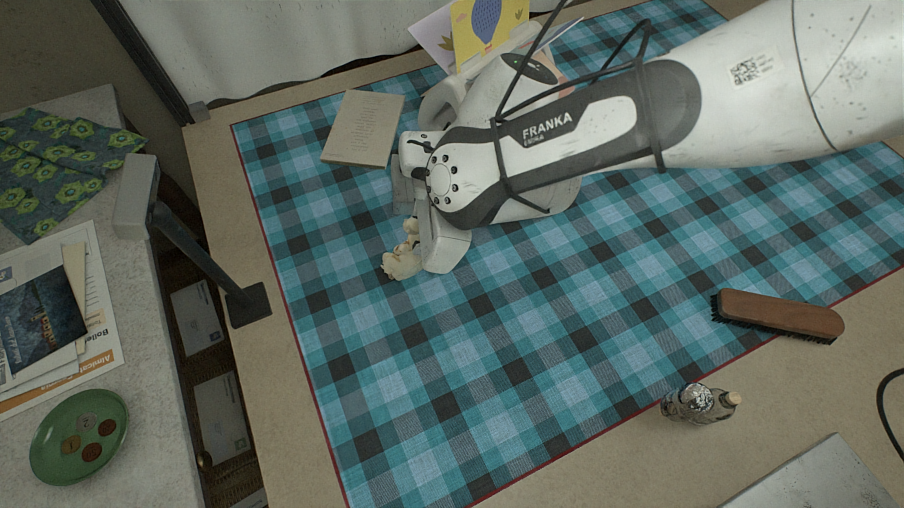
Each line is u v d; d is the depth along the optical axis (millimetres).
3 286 698
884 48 226
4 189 797
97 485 569
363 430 606
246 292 695
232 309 680
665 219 789
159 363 649
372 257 742
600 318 693
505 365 654
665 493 574
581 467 588
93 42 998
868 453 602
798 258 752
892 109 239
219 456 1140
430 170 422
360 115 891
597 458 594
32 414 611
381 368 649
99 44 1006
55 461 575
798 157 292
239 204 793
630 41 1042
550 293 713
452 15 656
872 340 683
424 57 1004
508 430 609
